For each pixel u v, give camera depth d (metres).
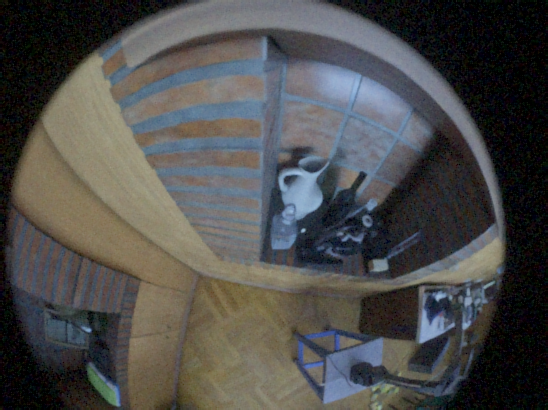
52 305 0.207
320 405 0.874
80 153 0.160
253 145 0.164
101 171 0.238
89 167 0.215
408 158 0.344
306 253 0.597
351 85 0.221
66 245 0.242
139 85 0.072
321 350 0.635
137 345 0.613
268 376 1.074
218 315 1.320
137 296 0.639
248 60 0.067
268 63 0.088
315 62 0.192
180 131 0.147
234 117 0.129
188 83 0.087
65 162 0.161
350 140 0.409
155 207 0.388
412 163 0.350
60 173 0.156
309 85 0.273
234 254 0.586
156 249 0.819
